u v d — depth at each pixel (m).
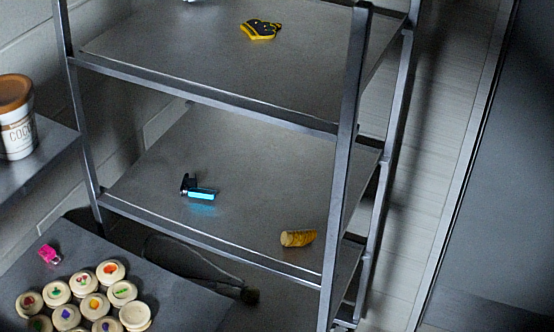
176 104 1.585
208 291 1.061
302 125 0.867
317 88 0.956
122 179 1.224
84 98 1.159
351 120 0.832
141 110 1.410
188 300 1.033
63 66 0.957
